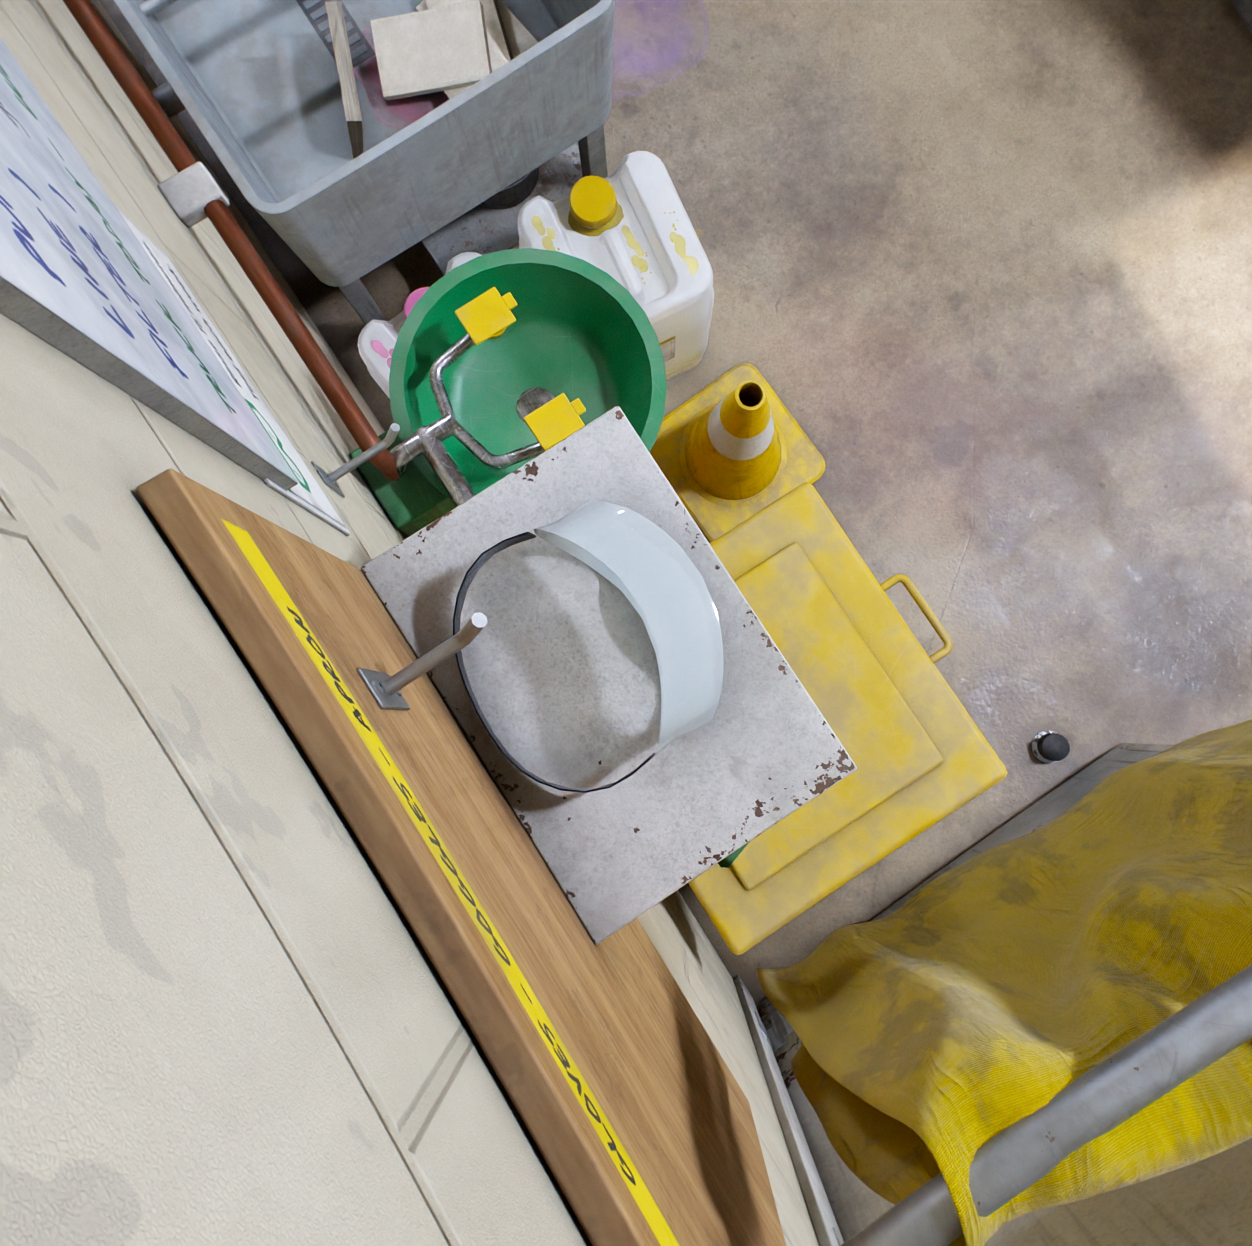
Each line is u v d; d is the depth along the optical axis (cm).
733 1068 123.6
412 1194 31.8
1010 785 215.0
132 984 25.1
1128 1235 92.1
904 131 227.9
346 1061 32.5
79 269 56.3
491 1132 40.3
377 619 68.2
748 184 226.8
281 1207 25.5
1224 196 226.5
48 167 65.7
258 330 124.1
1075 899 76.2
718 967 192.8
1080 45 229.5
